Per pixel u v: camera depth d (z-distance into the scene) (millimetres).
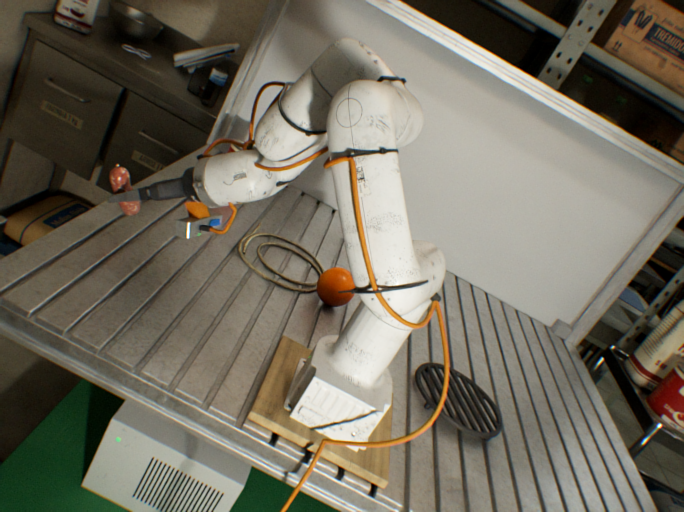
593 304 1625
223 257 1113
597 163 1529
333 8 1483
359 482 774
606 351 1910
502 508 874
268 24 1487
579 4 2055
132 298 871
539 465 1029
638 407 1621
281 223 1423
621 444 1266
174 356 808
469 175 1584
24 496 1243
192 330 877
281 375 864
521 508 899
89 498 1312
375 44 1500
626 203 1555
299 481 799
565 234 1606
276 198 1550
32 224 2197
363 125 638
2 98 1963
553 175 1555
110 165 1970
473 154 1564
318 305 1161
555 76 1742
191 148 1908
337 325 1104
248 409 802
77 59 1862
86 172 1992
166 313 881
